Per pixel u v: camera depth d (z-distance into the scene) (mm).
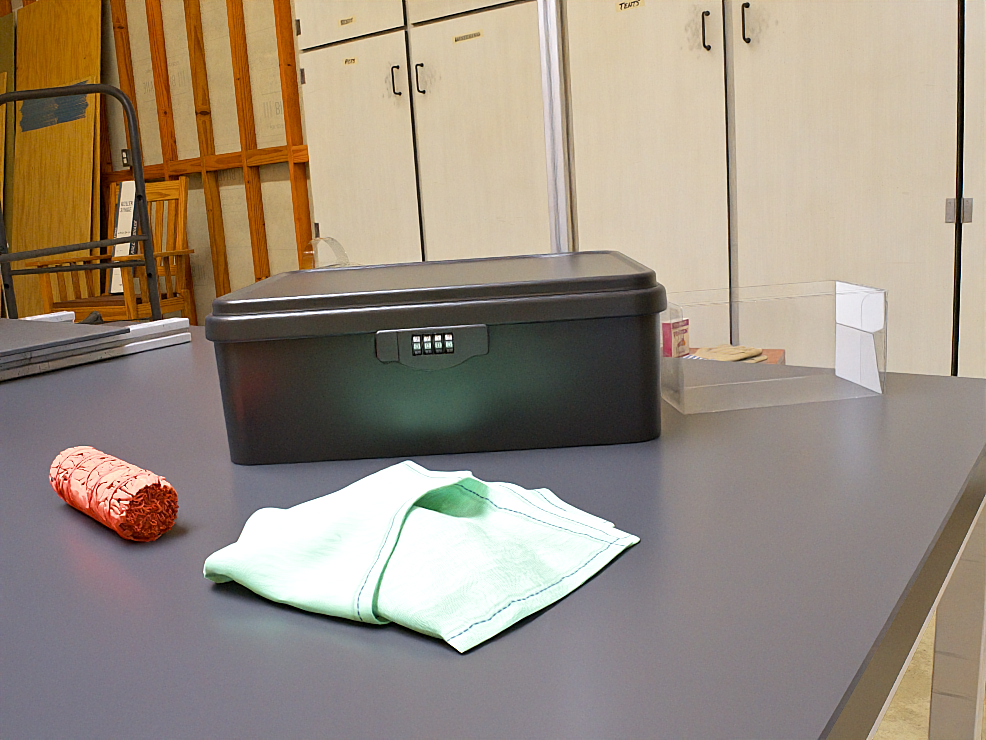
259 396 559
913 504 428
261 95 4934
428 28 3146
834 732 265
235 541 442
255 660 324
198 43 5140
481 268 674
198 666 322
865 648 303
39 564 426
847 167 2355
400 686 301
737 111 2514
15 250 6327
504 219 3099
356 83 3414
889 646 321
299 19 3541
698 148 2608
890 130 2269
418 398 558
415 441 563
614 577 374
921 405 601
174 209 5024
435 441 563
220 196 5339
